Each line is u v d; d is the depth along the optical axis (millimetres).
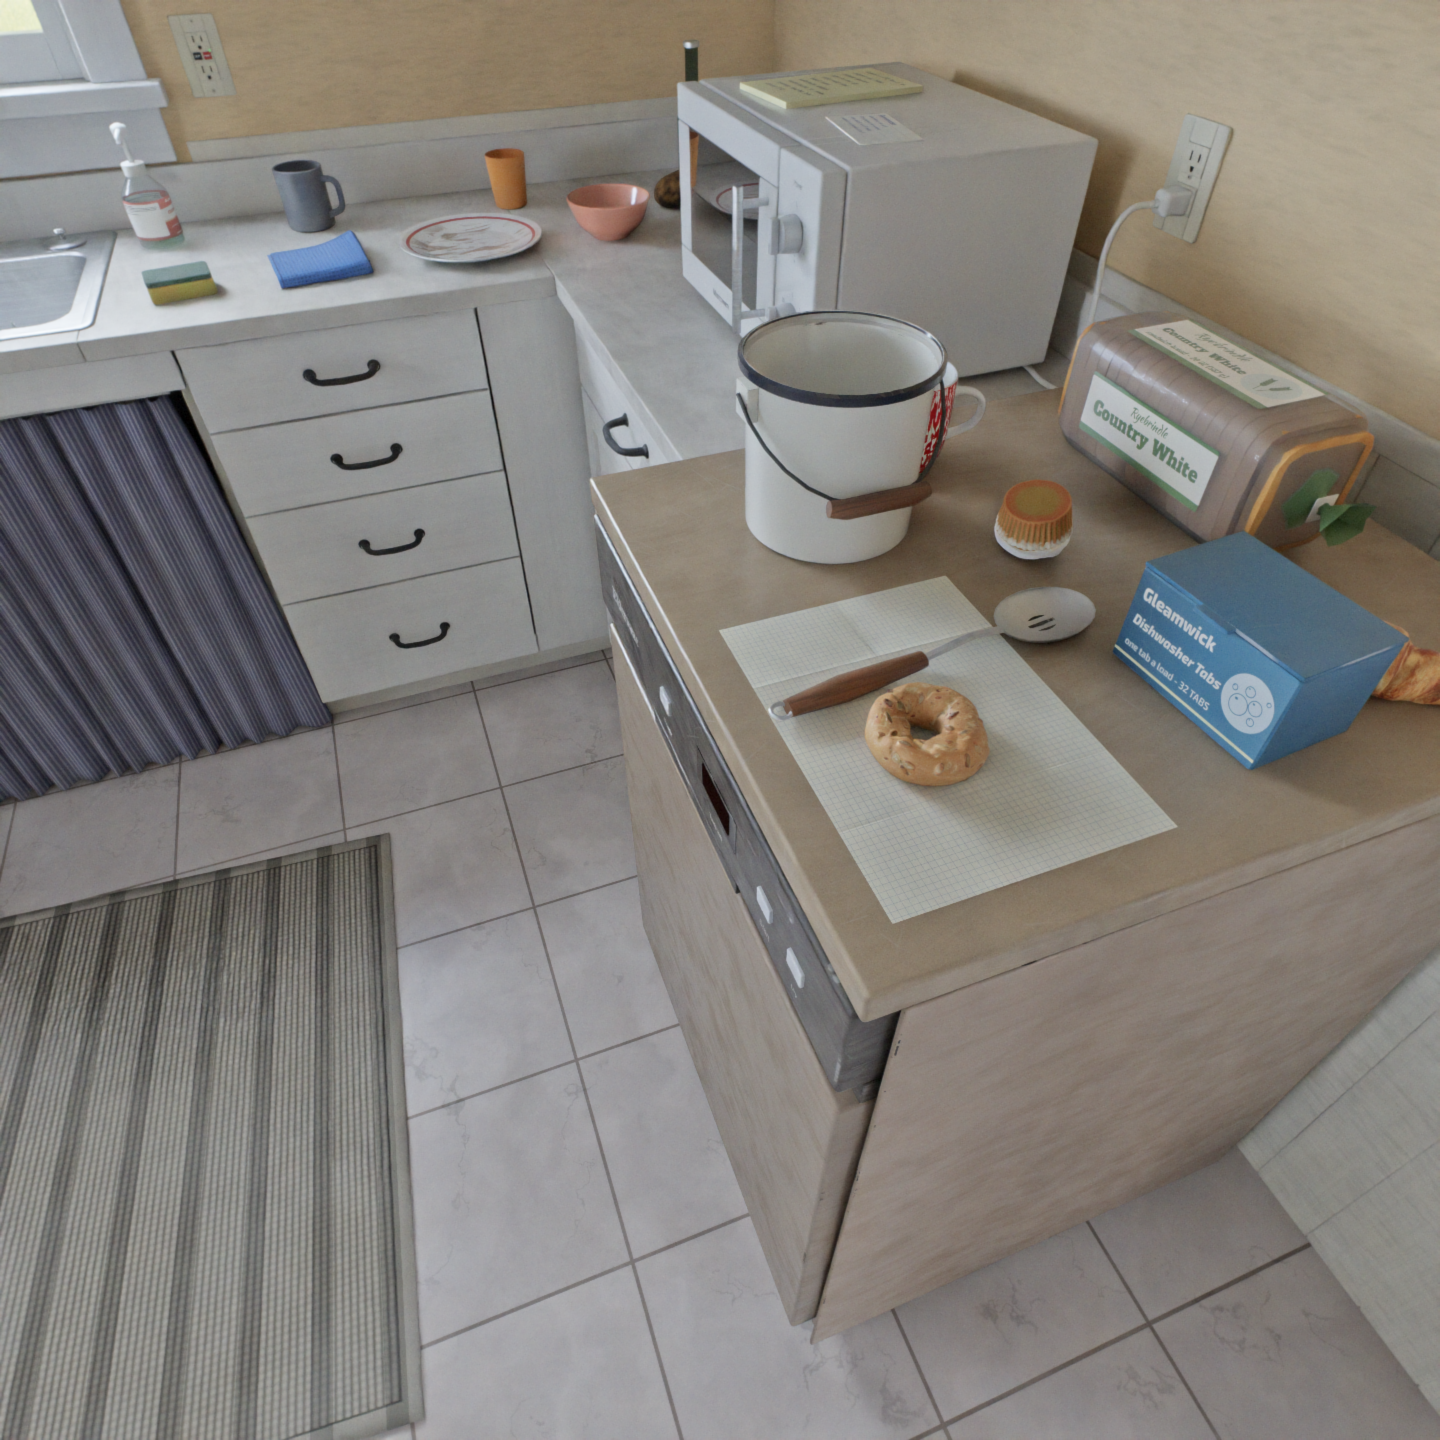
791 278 1093
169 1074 1448
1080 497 894
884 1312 1220
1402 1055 1058
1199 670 657
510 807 1834
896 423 731
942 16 1360
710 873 862
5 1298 1232
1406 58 805
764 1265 1260
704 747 737
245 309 1408
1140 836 603
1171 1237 1281
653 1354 1189
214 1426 1134
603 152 1862
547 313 1555
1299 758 651
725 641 745
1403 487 895
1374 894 726
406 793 1862
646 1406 1151
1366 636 611
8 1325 1211
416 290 1457
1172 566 668
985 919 560
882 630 754
